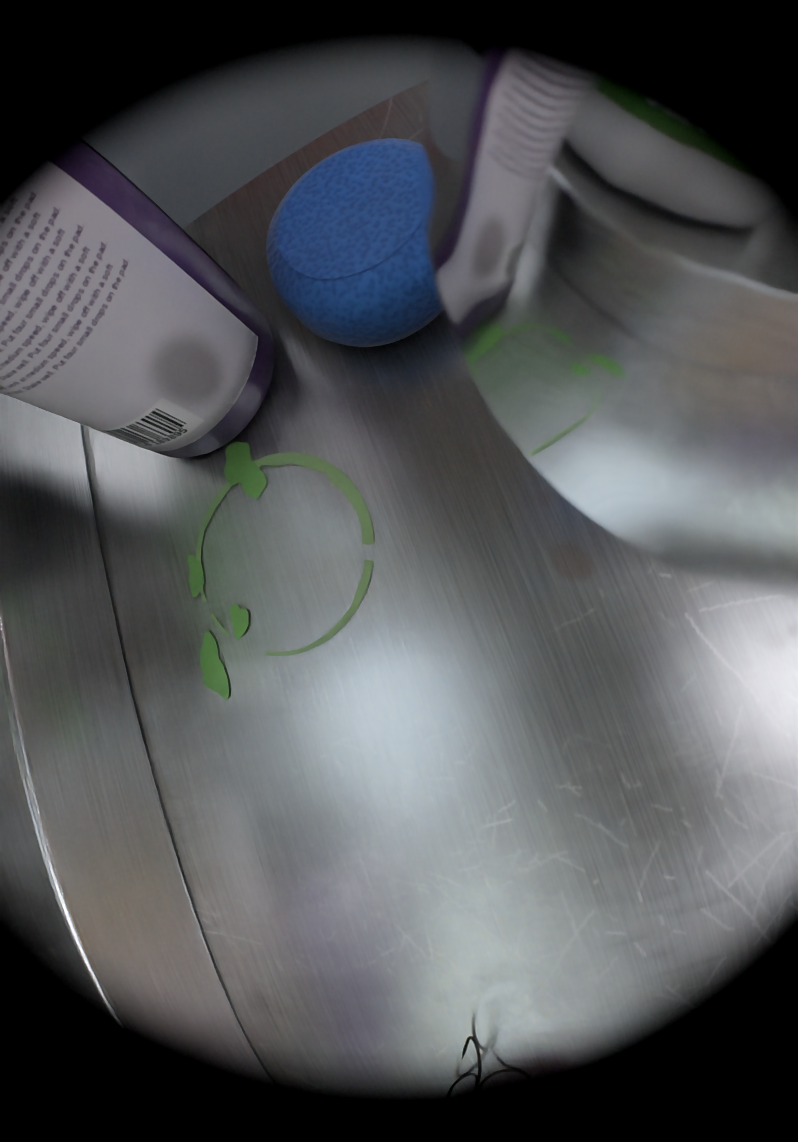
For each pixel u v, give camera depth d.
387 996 0.135
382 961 0.136
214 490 0.173
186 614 0.172
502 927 0.126
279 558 0.161
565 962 0.120
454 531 0.142
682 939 0.110
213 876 0.159
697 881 0.111
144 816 0.158
